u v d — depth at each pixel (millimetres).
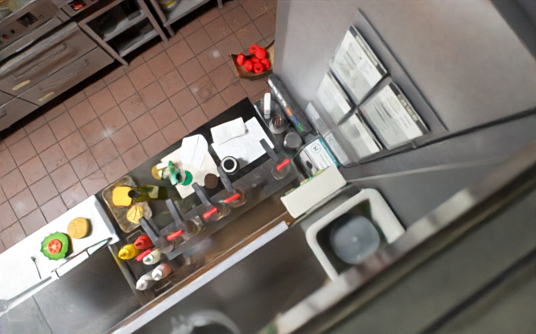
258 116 1288
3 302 1183
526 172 203
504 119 311
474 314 202
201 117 2221
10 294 1189
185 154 1265
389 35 407
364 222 557
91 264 1102
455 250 206
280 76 1022
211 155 1269
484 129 352
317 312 195
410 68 407
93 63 2009
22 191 2159
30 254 1207
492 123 327
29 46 1654
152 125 2215
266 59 2137
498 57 286
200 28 2306
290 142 1179
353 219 557
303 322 194
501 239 207
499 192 201
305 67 762
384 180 491
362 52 464
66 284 1094
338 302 193
